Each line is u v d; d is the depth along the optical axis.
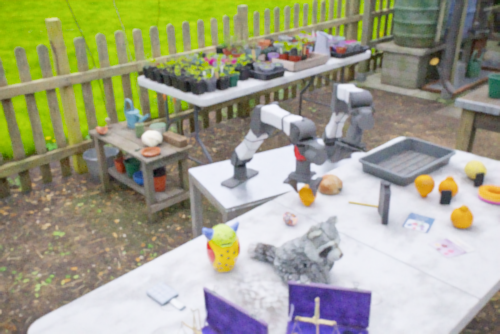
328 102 5.325
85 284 2.593
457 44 5.070
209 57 3.680
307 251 1.317
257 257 1.490
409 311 1.295
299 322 1.242
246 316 1.122
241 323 1.146
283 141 4.329
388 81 5.849
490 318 2.331
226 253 1.397
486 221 1.689
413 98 5.391
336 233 1.305
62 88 3.513
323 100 5.394
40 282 2.619
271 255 1.458
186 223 3.109
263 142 4.318
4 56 7.533
